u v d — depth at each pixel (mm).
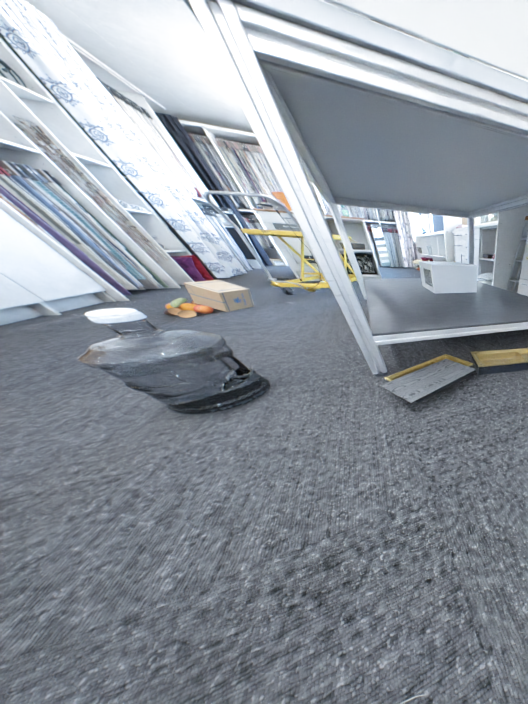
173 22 1622
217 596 278
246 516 361
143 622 257
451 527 358
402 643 251
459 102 387
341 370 793
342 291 539
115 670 228
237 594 281
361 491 405
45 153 1437
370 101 436
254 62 295
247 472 429
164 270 2015
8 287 1053
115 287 1531
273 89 361
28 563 299
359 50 317
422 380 654
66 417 538
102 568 297
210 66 2020
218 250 2503
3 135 1255
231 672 230
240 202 3468
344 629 259
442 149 631
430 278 1245
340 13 289
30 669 227
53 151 1437
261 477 421
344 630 258
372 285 1432
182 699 215
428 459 472
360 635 255
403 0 296
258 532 341
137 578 290
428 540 341
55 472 413
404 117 484
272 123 333
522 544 341
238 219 3424
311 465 448
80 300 1348
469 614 273
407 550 329
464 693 225
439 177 877
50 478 403
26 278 1118
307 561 313
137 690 219
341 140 604
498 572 310
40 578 286
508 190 1016
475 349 1011
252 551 320
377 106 451
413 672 234
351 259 1568
